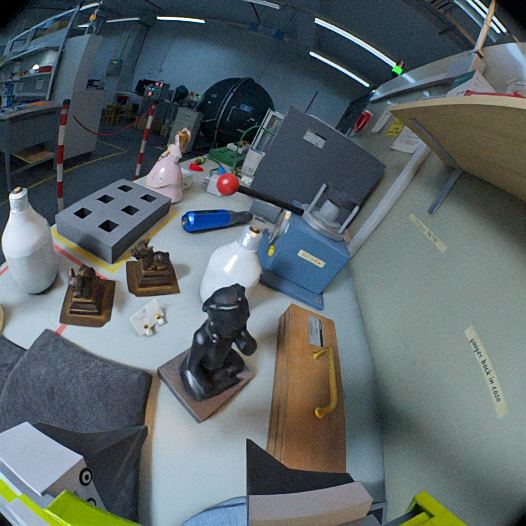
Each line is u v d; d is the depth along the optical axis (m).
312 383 0.261
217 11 2.191
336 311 0.488
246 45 3.040
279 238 0.446
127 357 0.220
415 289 0.381
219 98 2.711
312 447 0.191
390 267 0.491
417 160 0.472
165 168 0.441
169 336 0.270
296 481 0.051
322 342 0.326
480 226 0.252
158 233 0.405
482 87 0.140
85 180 1.606
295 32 2.474
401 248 0.474
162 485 0.132
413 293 0.382
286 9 1.689
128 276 0.301
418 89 0.554
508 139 0.099
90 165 1.826
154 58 3.211
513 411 0.091
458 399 0.186
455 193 0.331
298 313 0.351
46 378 0.126
